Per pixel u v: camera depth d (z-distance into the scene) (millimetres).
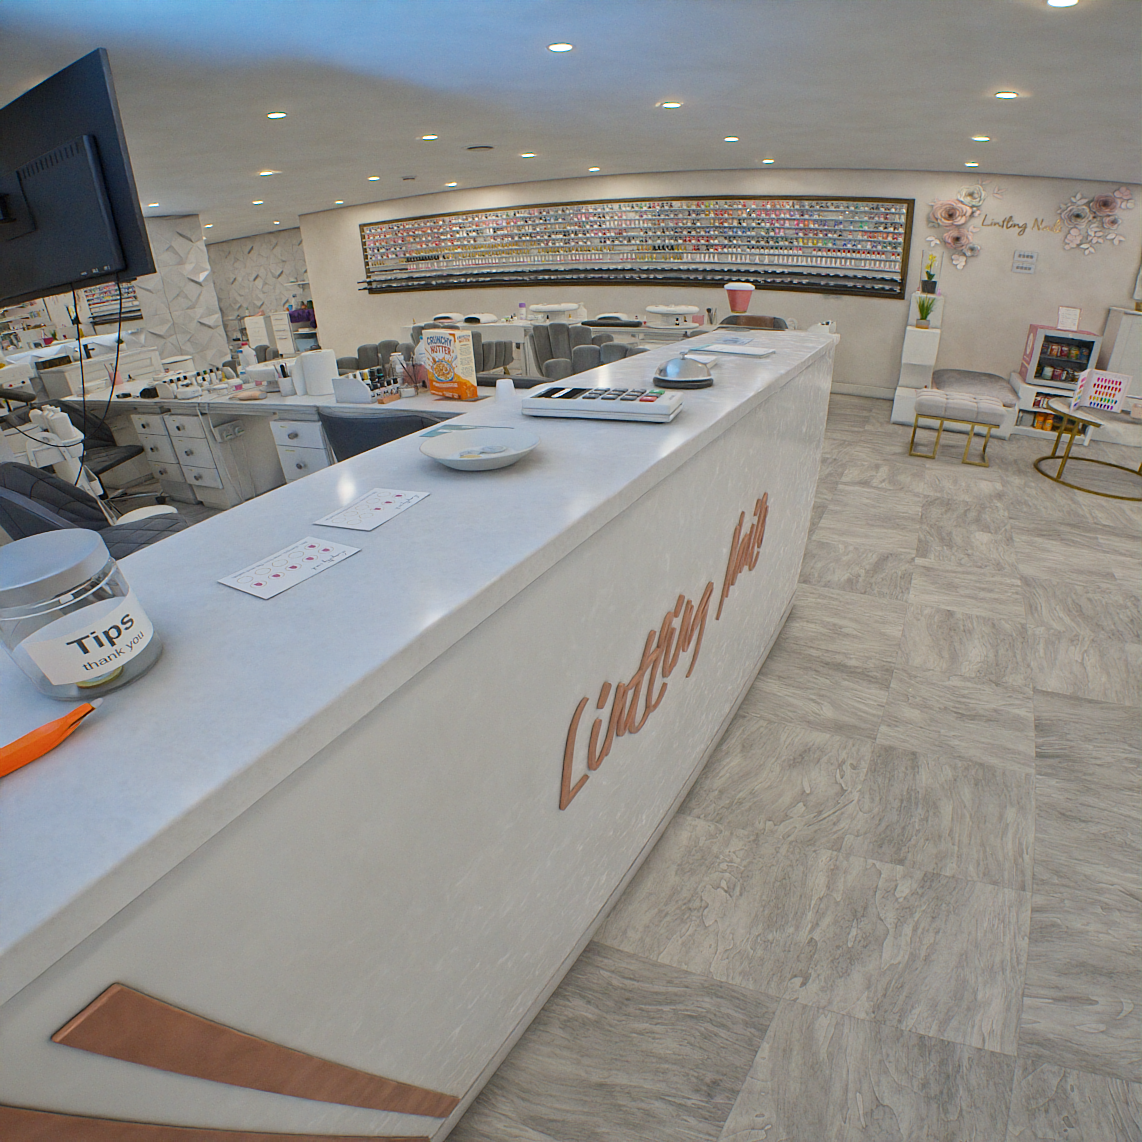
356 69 1699
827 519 2822
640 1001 954
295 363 2493
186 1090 260
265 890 299
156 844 225
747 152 3556
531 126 2798
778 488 1291
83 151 1192
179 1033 247
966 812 1307
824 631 2034
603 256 5232
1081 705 1600
